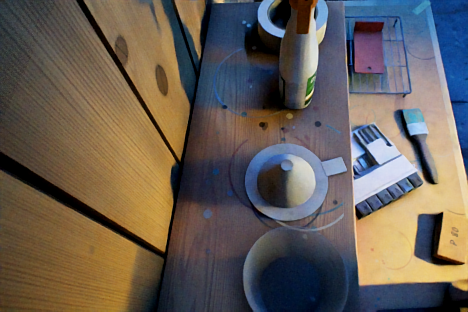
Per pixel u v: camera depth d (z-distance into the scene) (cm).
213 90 54.4
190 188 47.4
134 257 34.5
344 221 43.2
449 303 76.3
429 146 93.2
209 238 44.0
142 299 37.0
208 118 52.1
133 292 34.6
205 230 44.5
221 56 57.3
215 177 47.7
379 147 90.7
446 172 89.5
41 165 20.8
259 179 46.0
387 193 84.5
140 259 36.0
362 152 92.0
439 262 80.2
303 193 43.9
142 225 36.5
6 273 18.3
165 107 42.2
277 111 51.4
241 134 50.3
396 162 87.8
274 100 52.4
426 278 79.0
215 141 50.2
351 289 39.7
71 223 23.9
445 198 86.6
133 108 33.1
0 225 17.8
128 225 33.1
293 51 42.1
